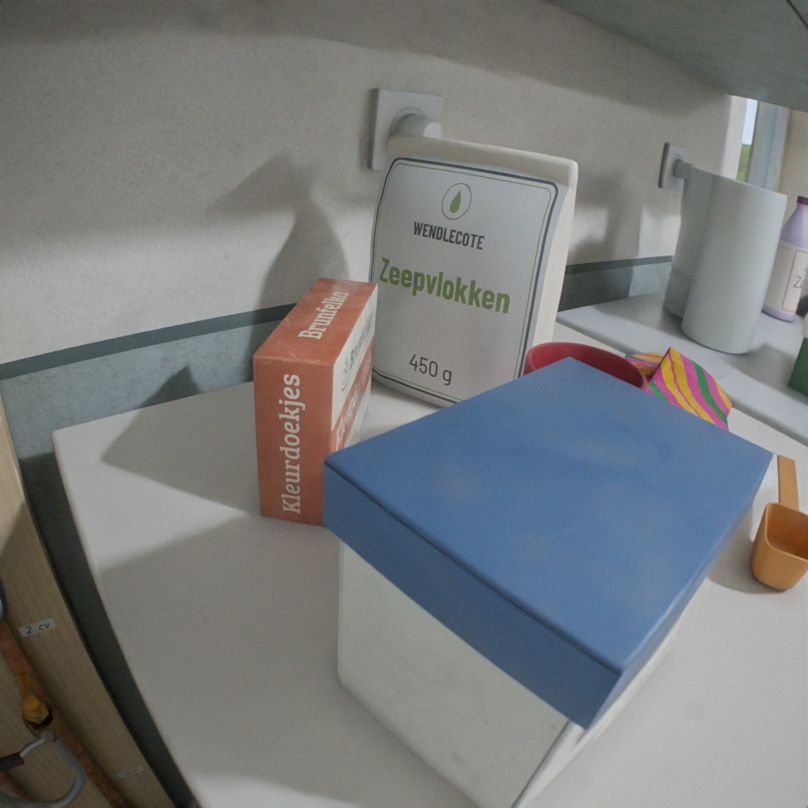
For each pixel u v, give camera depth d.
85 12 0.322
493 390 0.241
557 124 0.691
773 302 0.901
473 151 0.430
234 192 0.477
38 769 0.500
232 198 0.478
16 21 0.291
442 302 0.454
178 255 0.469
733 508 0.176
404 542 0.168
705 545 0.158
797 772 0.187
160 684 0.228
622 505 0.176
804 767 0.188
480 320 0.445
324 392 0.304
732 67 0.680
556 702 0.136
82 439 0.397
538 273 0.419
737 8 0.396
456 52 0.550
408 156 0.460
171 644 0.251
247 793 0.186
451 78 0.562
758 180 1.829
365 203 0.569
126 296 0.453
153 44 0.370
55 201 0.379
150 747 0.694
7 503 0.389
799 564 0.288
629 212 0.881
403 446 0.197
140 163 0.412
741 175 4.548
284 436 0.319
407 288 0.470
